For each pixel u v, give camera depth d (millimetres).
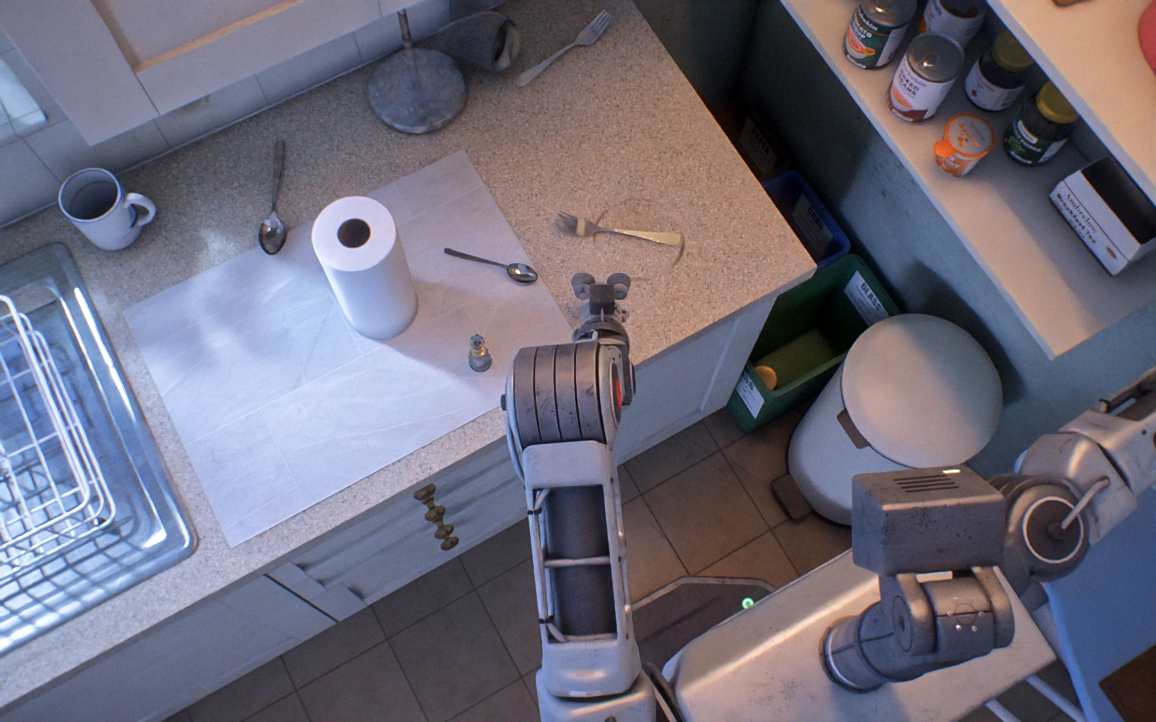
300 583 1726
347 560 1758
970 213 1494
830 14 1603
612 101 1667
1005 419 2064
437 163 1618
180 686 1924
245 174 1602
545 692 1020
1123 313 1449
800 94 2186
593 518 997
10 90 1430
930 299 2105
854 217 2225
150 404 1474
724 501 2379
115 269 1542
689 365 1878
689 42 2161
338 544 1681
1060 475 1122
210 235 1566
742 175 1629
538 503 988
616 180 1619
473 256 1559
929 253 2029
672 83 1682
